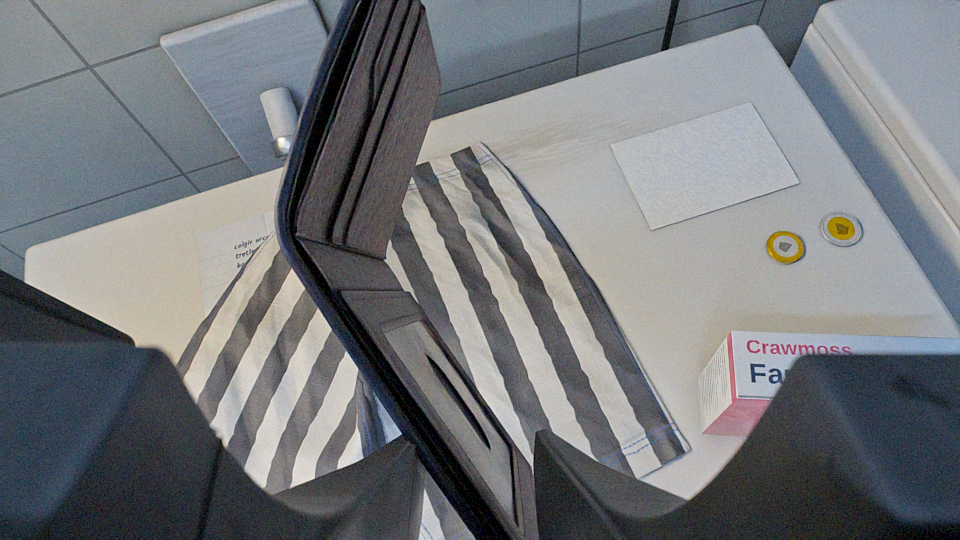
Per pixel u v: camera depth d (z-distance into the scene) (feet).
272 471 1.337
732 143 1.560
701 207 1.496
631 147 1.583
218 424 1.391
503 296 1.449
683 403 1.322
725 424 1.202
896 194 1.658
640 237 1.487
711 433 1.277
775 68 1.648
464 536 1.249
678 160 1.555
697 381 1.338
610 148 1.595
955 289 1.553
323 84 0.417
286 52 1.760
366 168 0.531
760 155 1.538
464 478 0.423
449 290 1.458
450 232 1.511
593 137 1.614
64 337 0.401
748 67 1.657
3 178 1.894
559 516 0.347
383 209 0.647
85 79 1.690
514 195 1.556
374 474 0.309
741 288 1.412
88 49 1.618
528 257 1.486
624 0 2.006
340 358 1.424
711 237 1.470
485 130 1.655
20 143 1.804
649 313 1.410
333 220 0.504
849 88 1.710
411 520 0.395
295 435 1.358
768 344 1.074
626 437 1.299
